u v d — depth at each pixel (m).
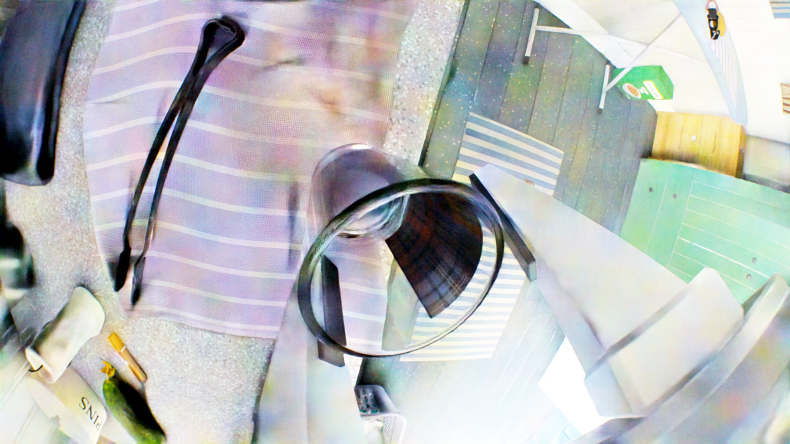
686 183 1.215
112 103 0.149
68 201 0.150
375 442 1.245
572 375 1.608
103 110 0.146
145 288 0.199
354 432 0.055
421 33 0.214
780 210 0.561
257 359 0.252
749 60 0.491
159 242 0.196
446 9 0.212
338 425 0.052
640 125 1.536
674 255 1.243
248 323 0.238
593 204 1.554
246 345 0.245
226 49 0.166
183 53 0.162
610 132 1.457
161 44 0.152
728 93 0.493
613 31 1.056
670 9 0.647
